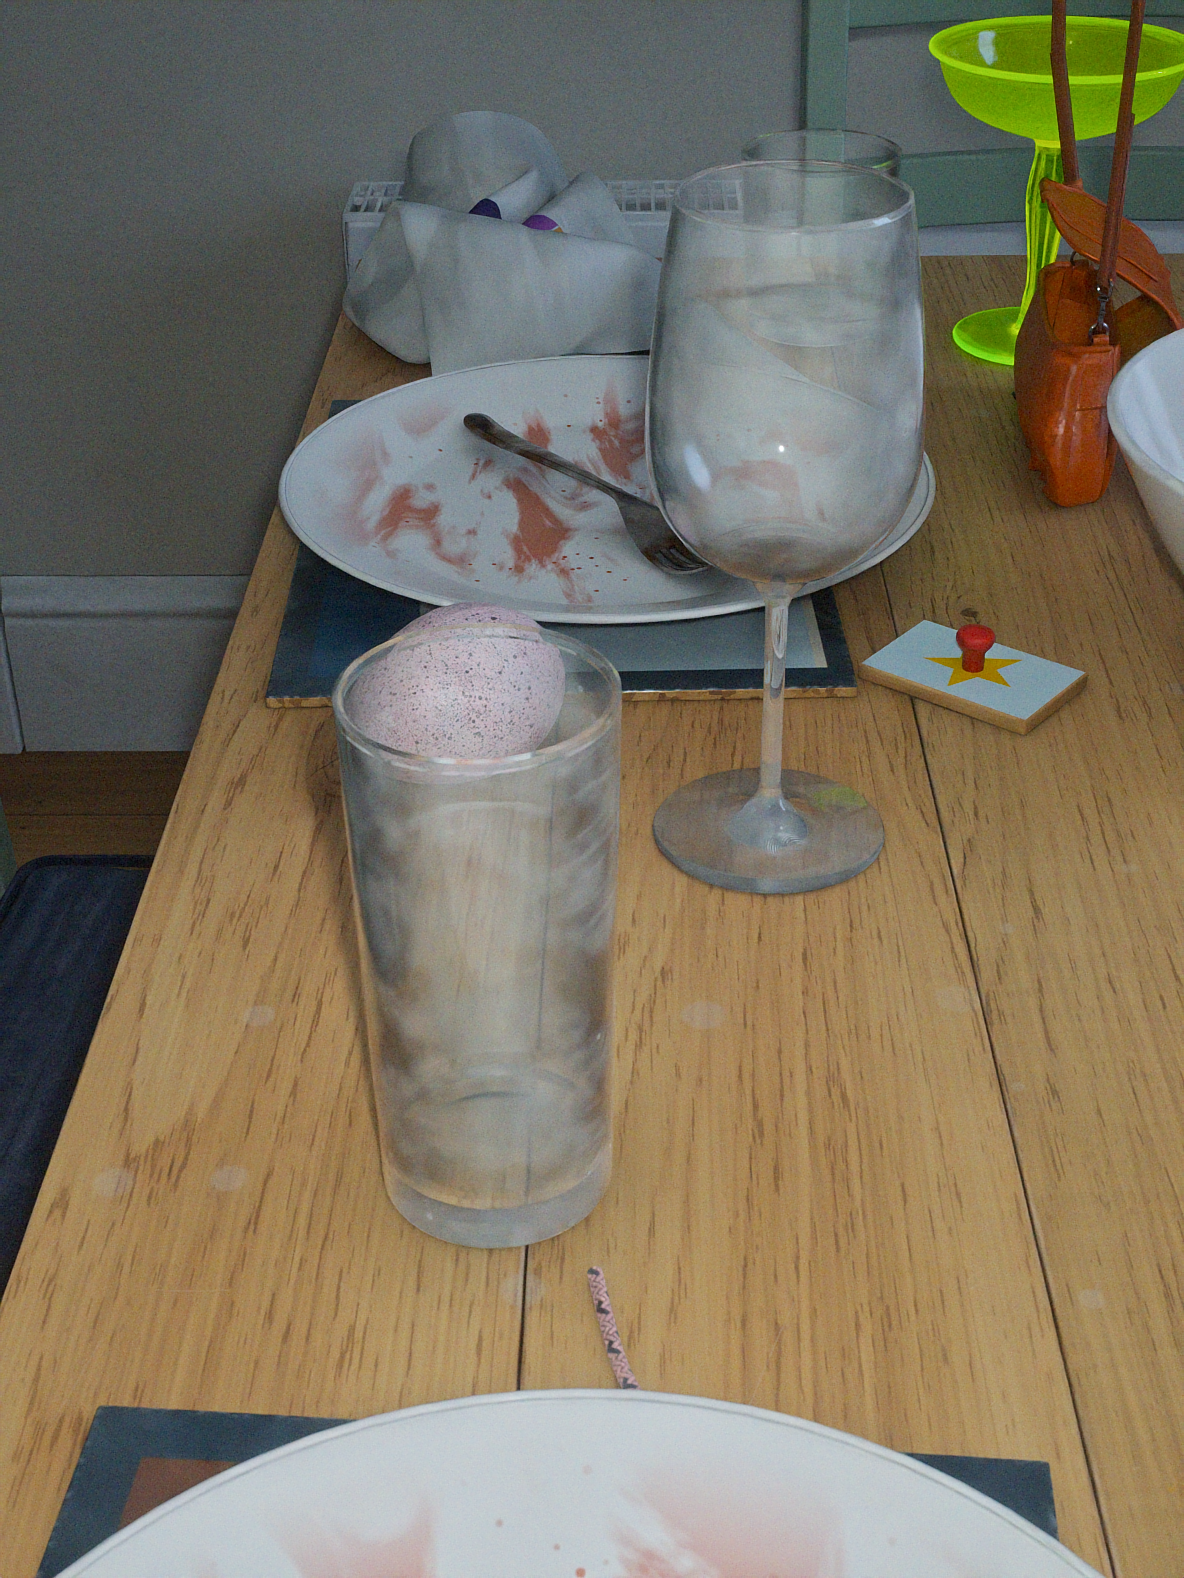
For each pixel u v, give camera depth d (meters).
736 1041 0.607
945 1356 0.505
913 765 0.735
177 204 1.958
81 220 1.967
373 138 1.924
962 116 1.906
